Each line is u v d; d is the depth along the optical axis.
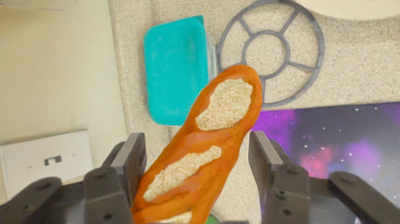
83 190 0.092
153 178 0.119
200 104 0.136
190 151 0.123
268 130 0.411
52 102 0.354
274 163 0.102
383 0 0.293
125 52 0.448
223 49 0.441
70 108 0.375
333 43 0.348
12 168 0.303
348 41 0.338
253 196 0.443
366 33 0.326
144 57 0.448
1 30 0.308
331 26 0.347
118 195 0.074
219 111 0.136
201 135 0.126
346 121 0.348
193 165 0.122
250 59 0.416
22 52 0.326
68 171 0.360
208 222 0.457
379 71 0.323
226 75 0.141
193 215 0.114
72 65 0.383
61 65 0.368
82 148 0.381
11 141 0.309
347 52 0.340
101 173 0.091
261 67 0.408
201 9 0.456
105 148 0.421
